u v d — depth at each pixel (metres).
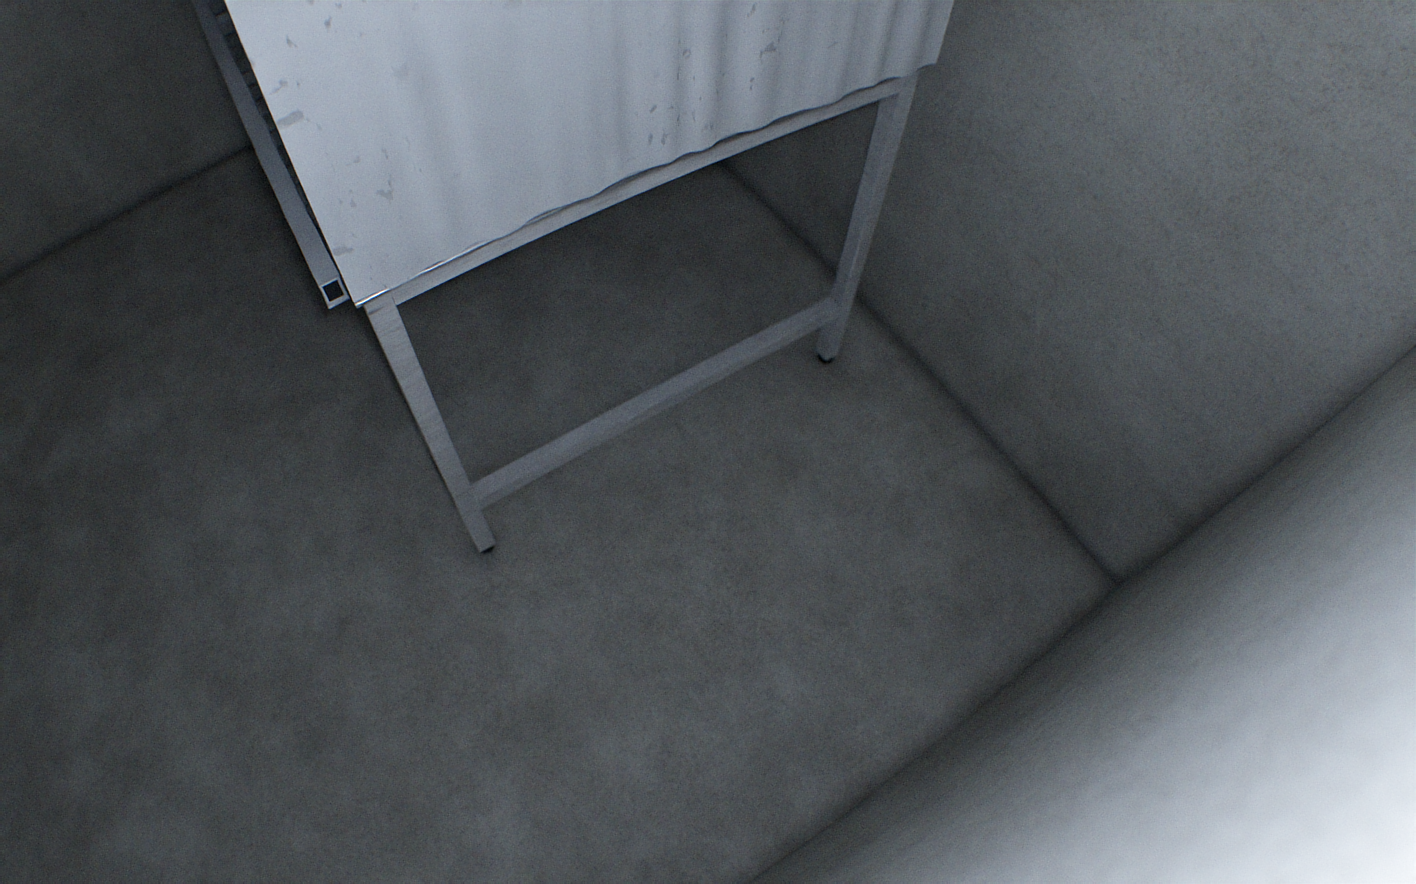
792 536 1.690
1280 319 1.010
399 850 1.385
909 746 1.481
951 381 1.828
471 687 1.536
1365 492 0.429
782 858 1.387
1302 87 0.816
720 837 1.406
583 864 1.382
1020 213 1.382
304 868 1.361
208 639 1.568
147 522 1.694
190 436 1.803
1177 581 0.868
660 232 2.097
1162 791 0.278
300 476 1.752
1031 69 1.186
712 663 1.563
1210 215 1.036
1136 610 0.946
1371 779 0.157
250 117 1.113
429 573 1.647
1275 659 0.307
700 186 2.183
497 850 1.391
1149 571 1.341
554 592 1.630
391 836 1.397
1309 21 0.763
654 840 1.404
